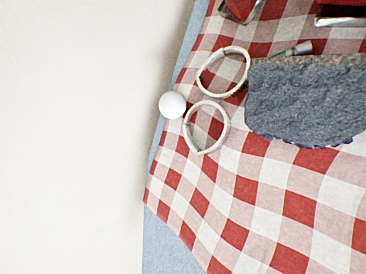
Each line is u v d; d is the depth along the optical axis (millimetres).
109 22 259
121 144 342
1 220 229
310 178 162
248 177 196
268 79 157
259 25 210
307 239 158
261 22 209
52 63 222
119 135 332
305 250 157
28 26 195
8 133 209
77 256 340
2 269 247
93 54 255
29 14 193
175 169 261
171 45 366
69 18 221
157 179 281
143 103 354
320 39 171
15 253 254
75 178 290
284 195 173
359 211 140
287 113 154
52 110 237
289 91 148
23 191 238
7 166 217
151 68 343
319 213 155
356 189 142
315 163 161
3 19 180
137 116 352
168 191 264
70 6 219
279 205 174
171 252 248
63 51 227
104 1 246
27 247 264
